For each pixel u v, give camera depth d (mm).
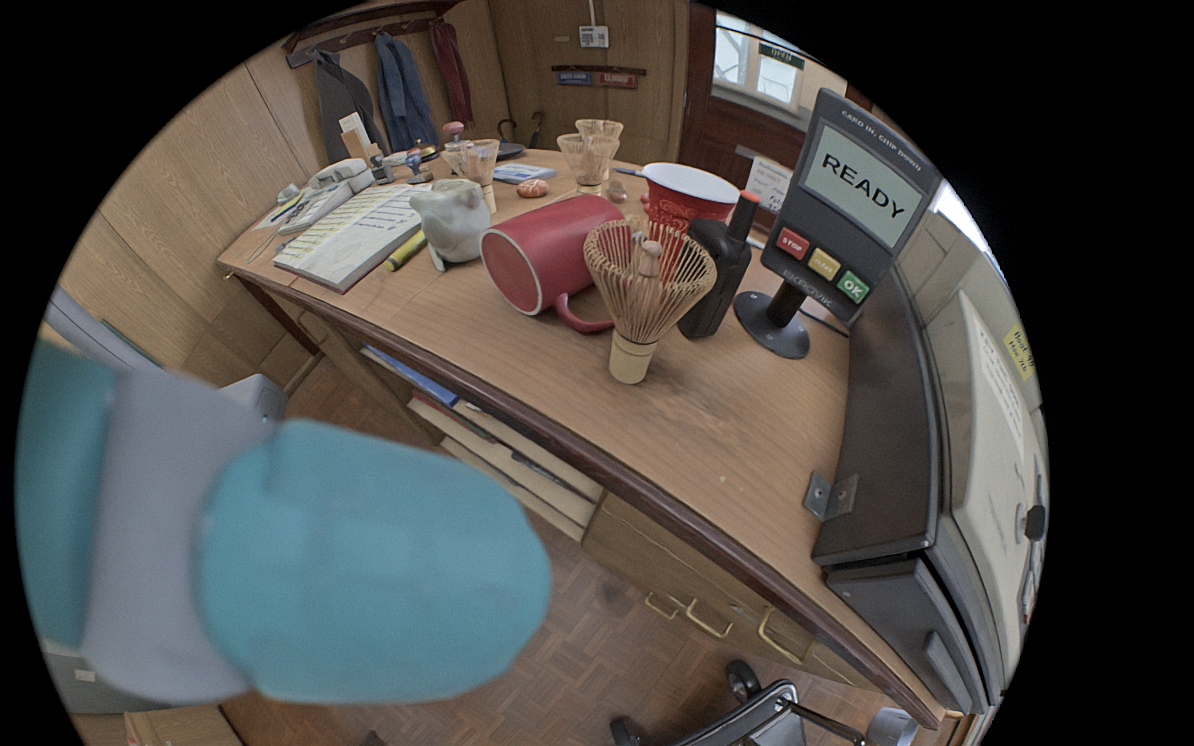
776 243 122
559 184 328
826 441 186
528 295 214
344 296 290
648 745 861
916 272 81
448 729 950
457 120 929
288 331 1215
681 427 202
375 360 611
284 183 648
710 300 171
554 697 961
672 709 894
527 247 169
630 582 920
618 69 532
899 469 100
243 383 326
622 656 979
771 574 167
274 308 1062
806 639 272
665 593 672
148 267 346
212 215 474
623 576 898
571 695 957
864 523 120
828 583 144
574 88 767
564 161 368
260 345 1145
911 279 92
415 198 196
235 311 906
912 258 81
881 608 108
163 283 468
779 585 164
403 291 274
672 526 201
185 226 391
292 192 570
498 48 515
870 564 114
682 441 199
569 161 217
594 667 979
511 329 240
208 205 419
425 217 212
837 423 188
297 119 396
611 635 1006
